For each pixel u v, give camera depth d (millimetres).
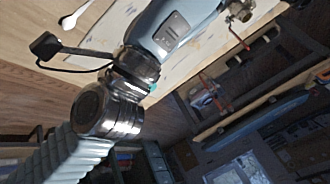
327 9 2503
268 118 1808
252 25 624
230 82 3094
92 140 232
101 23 400
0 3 316
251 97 1684
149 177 3196
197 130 1819
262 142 3911
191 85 2119
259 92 1664
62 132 244
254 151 3933
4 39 356
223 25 564
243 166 3978
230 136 1761
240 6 480
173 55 577
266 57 2898
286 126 3245
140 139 3404
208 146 1810
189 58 623
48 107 1826
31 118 1854
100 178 3014
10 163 1757
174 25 215
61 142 236
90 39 420
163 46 225
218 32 579
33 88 1577
